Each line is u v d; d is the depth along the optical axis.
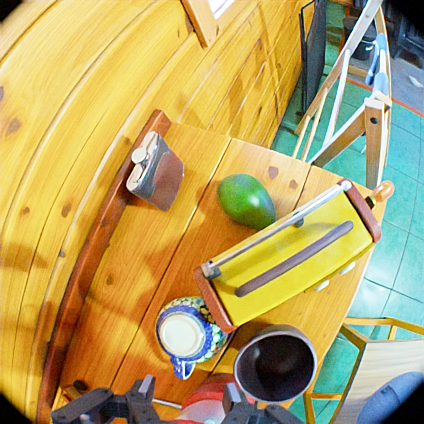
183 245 0.425
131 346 0.400
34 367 0.359
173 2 0.355
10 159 0.245
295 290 0.234
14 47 0.176
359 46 1.208
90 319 0.437
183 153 0.475
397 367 0.381
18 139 0.246
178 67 0.467
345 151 1.227
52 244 0.361
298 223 0.233
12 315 0.300
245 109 0.858
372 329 0.941
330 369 0.946
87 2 0.223
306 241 0.244
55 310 0.401
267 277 0.205
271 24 0.763
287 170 0.410
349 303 0.324
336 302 0.331
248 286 0.208
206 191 0.440
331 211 0.244
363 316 0.979
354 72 1.291
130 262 0.445
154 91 0.442
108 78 0.337
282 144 1.342
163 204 0.424
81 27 0.244
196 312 0.296
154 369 0.376
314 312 0.337
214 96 0.641
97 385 0.392
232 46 0.606
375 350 0.423
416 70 1.177
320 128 1.303
